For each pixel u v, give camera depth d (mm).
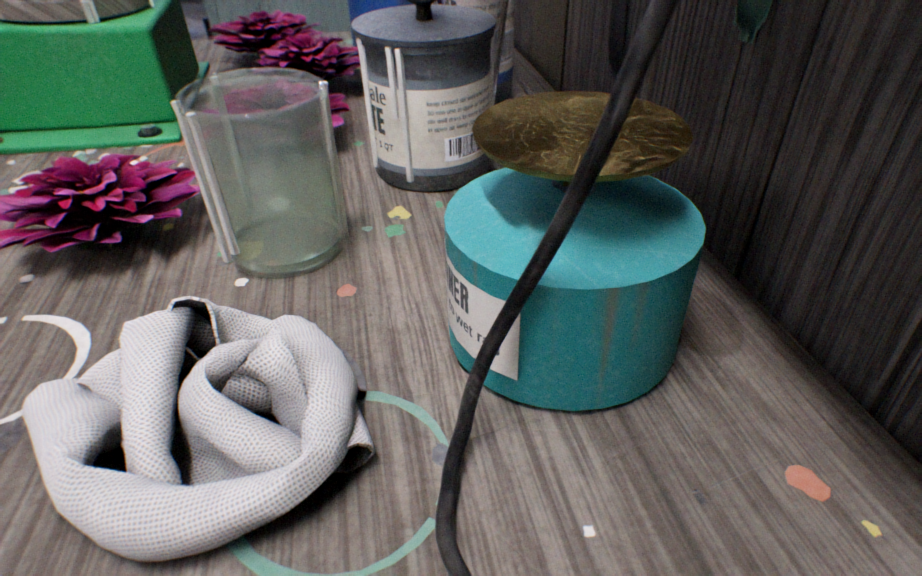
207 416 292
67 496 265
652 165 277
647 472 309
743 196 456
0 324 410
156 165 514
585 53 708
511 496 299
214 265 462
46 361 381
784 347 381
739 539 280
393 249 476
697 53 491
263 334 361
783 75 401
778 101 408
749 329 394
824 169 376
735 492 299
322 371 309
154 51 625
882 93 333
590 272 292
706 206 505
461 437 306
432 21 505
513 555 275
